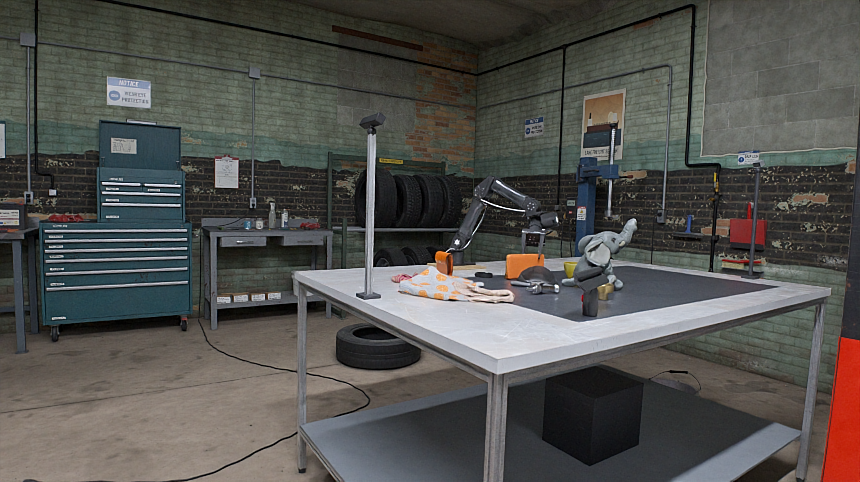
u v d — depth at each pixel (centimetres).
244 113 479.4
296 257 520.1
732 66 361.5
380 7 489.6
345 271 207.2
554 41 515.6
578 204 458.4
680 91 397.7
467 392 246.9
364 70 544.9
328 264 485.0
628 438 189.8
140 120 424.0
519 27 535.2
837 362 49.5
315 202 526.9
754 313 157.1
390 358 340.4
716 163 370.5
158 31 432.0
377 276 196.0
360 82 543.5
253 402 278.2
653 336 123.9
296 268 521.3
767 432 206.3
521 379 99.6
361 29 538.8
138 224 393.7
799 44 322.3
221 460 213.8
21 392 273.4
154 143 434.8
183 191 411.8
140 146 429.1
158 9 427.2
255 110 484.7
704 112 381.0
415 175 548.0
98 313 382.7
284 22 492.5
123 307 392.2
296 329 441.8
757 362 349.7
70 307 371.8
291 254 517.0
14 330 391.3
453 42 606.5
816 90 315.1
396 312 132.2
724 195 369.2
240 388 298.2
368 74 548.4
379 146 562.9
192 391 289.8
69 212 406.7
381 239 574.0
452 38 605.1
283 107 499.6
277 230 453.1
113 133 416.2
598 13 466.1
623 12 442.4
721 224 371.7
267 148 494.4
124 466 204.0
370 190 148.2
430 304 144.3
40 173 390.6
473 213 225.5
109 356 345.3
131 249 390.0
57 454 209.6
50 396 270.7
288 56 497.8
